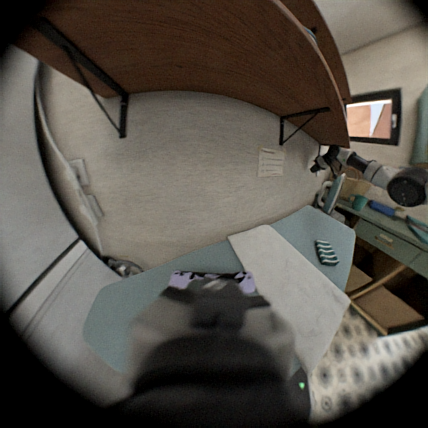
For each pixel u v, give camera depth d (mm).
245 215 367
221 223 335
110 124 111
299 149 382
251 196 345
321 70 51
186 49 54
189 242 313
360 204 295
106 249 170
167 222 257
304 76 77
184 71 97
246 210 359
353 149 480
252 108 241
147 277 120
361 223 266
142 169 187
